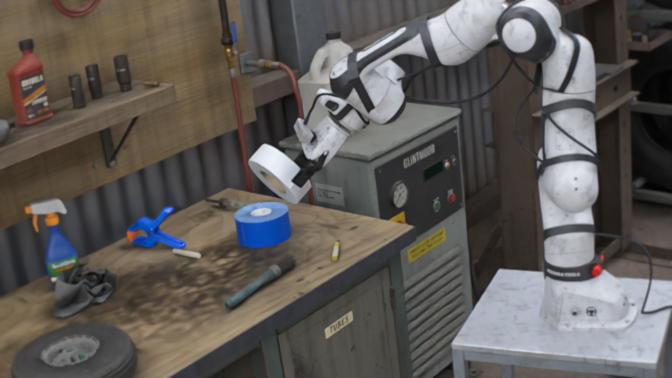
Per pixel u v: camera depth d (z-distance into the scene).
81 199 2.643
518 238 3.466
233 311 2.119
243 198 2.773
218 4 2.739
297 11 3.012
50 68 2.350
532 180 3.339
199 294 2.218
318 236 2.452
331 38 2.936
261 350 2.127
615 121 3.927
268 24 3.070
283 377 2.191
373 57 2.081
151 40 2.578
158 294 2.244
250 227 2.415
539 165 2.076
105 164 2.525
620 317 2.085
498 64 3.263
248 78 2.873
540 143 3.313
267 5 3.052
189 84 2.704
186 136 2.725
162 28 2.600
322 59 2.895
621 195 3.924
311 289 2.178
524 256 3.476
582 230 2.060
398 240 2.394
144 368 1.925
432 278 3.109
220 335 2.022
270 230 2.418
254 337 2.055
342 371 2.358
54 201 2.279
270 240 2.426
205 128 2.774
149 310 2.169
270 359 2.148
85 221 2.662
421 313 3.111
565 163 1.962
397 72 2.214
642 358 1.954
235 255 2.403
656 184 4.453
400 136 2.901
